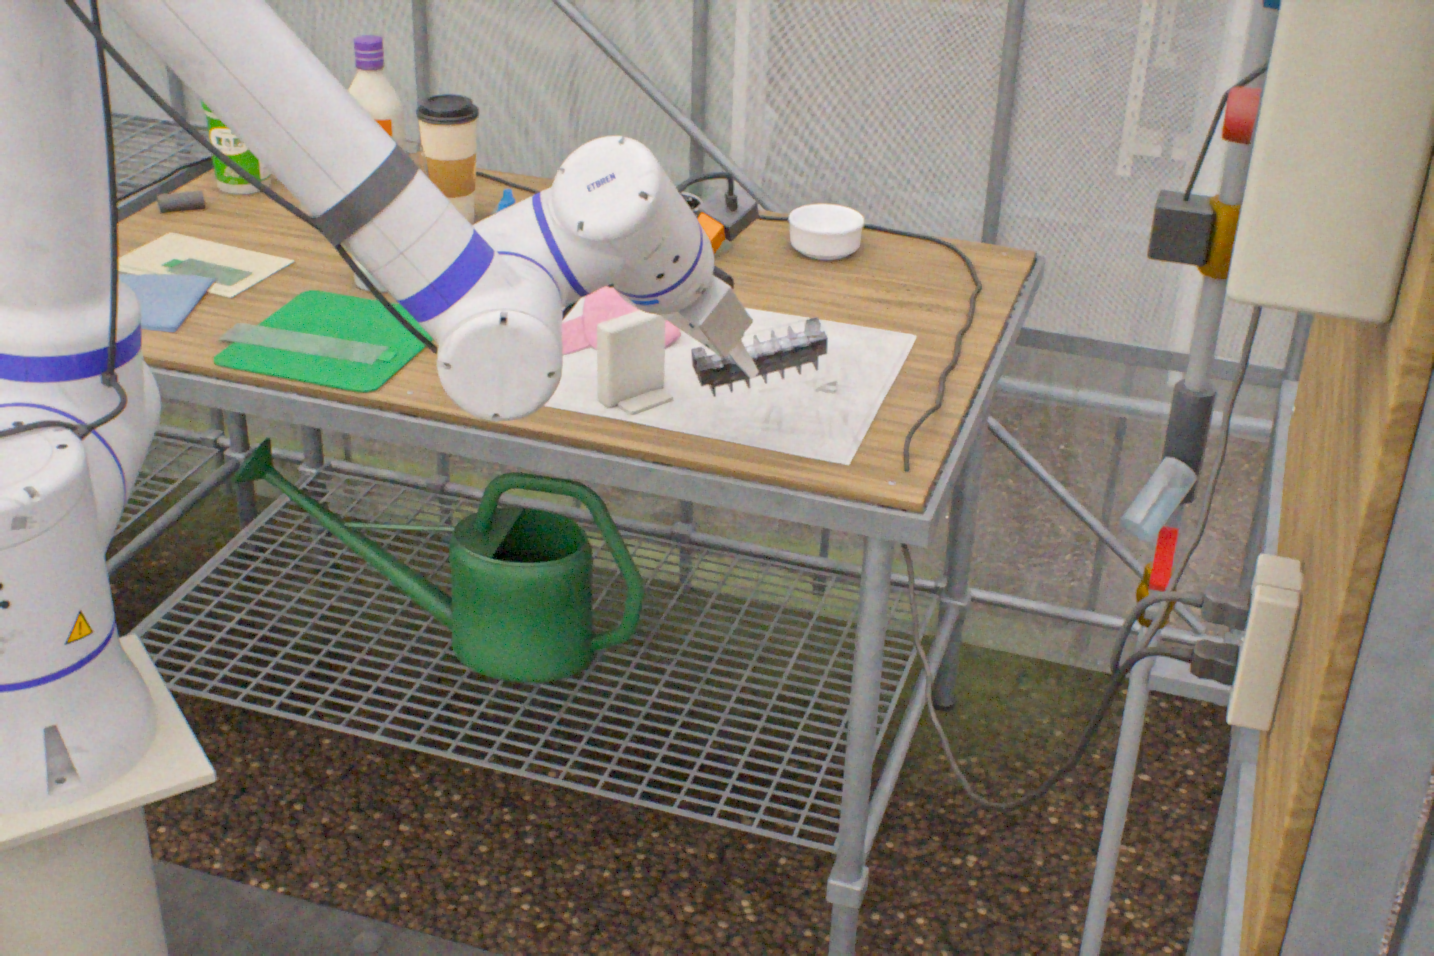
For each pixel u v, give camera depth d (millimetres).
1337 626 812
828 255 2291
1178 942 2278
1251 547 2585
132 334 1545
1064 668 2800
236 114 1294
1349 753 806
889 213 4524
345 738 2589
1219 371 2495
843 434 1882
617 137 1497
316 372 1966
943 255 2332
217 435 3103
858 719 1945
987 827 2462
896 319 2149
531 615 2315
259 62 1277
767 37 2480
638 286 1557
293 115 1295
